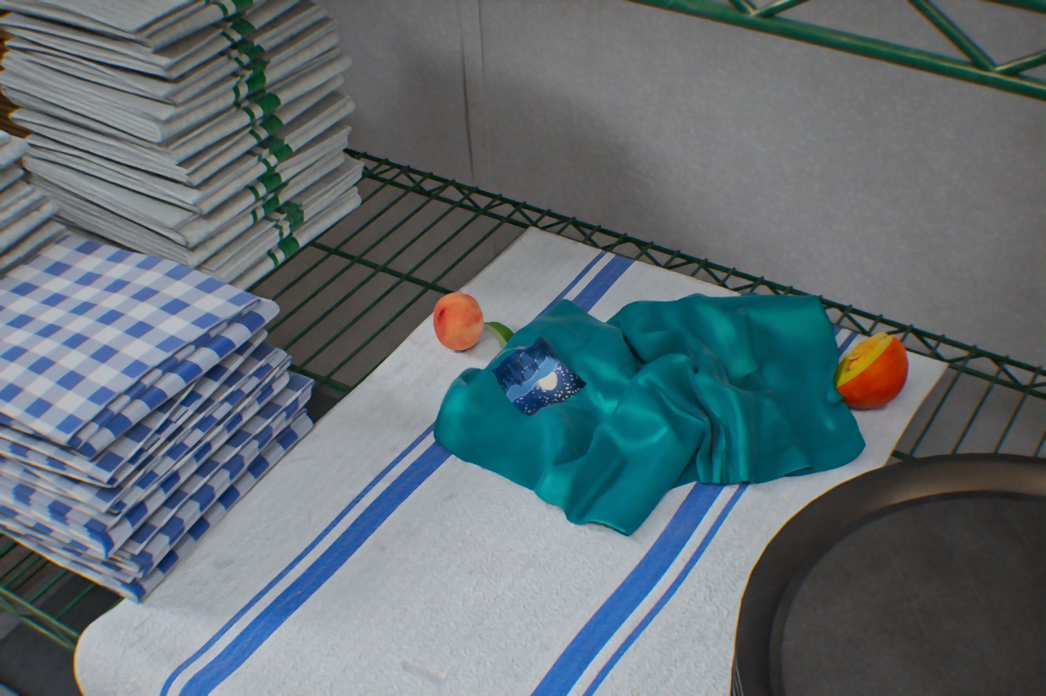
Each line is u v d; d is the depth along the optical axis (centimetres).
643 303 114.7
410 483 104.5
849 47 36.7
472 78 136.5
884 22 108.5
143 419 93.7
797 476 102.9
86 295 101.5
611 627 92.7
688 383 105.7
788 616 85.1
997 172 110.2
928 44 107.4
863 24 109.7
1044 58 33.9
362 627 93.7
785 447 103.9
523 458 105.1
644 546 98.3
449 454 106.7
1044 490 91.8
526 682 89.5
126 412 91.7
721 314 113.8
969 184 112.3
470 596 95.4
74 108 115.8
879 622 84.3
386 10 138.0
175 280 101.9
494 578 96.6
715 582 95.3
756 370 111.1
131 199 119.2
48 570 188.9
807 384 110.6
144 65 109.1
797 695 80.4
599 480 102.5
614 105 128.7
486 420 108.6
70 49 113.0
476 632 92.9
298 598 96.0
